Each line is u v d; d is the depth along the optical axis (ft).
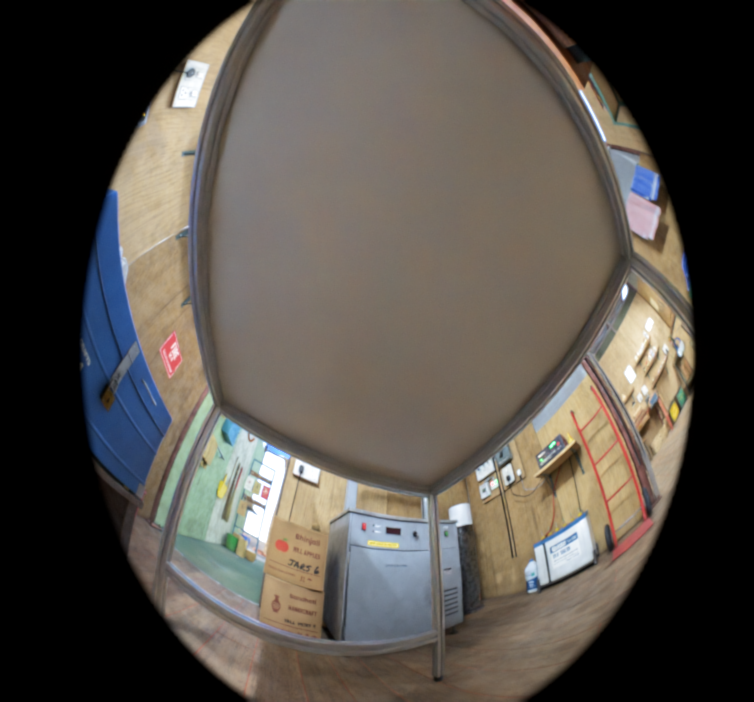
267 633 0.551
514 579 3.079
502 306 1.073
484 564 4.348
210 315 1.131
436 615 1.273
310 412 1.665
